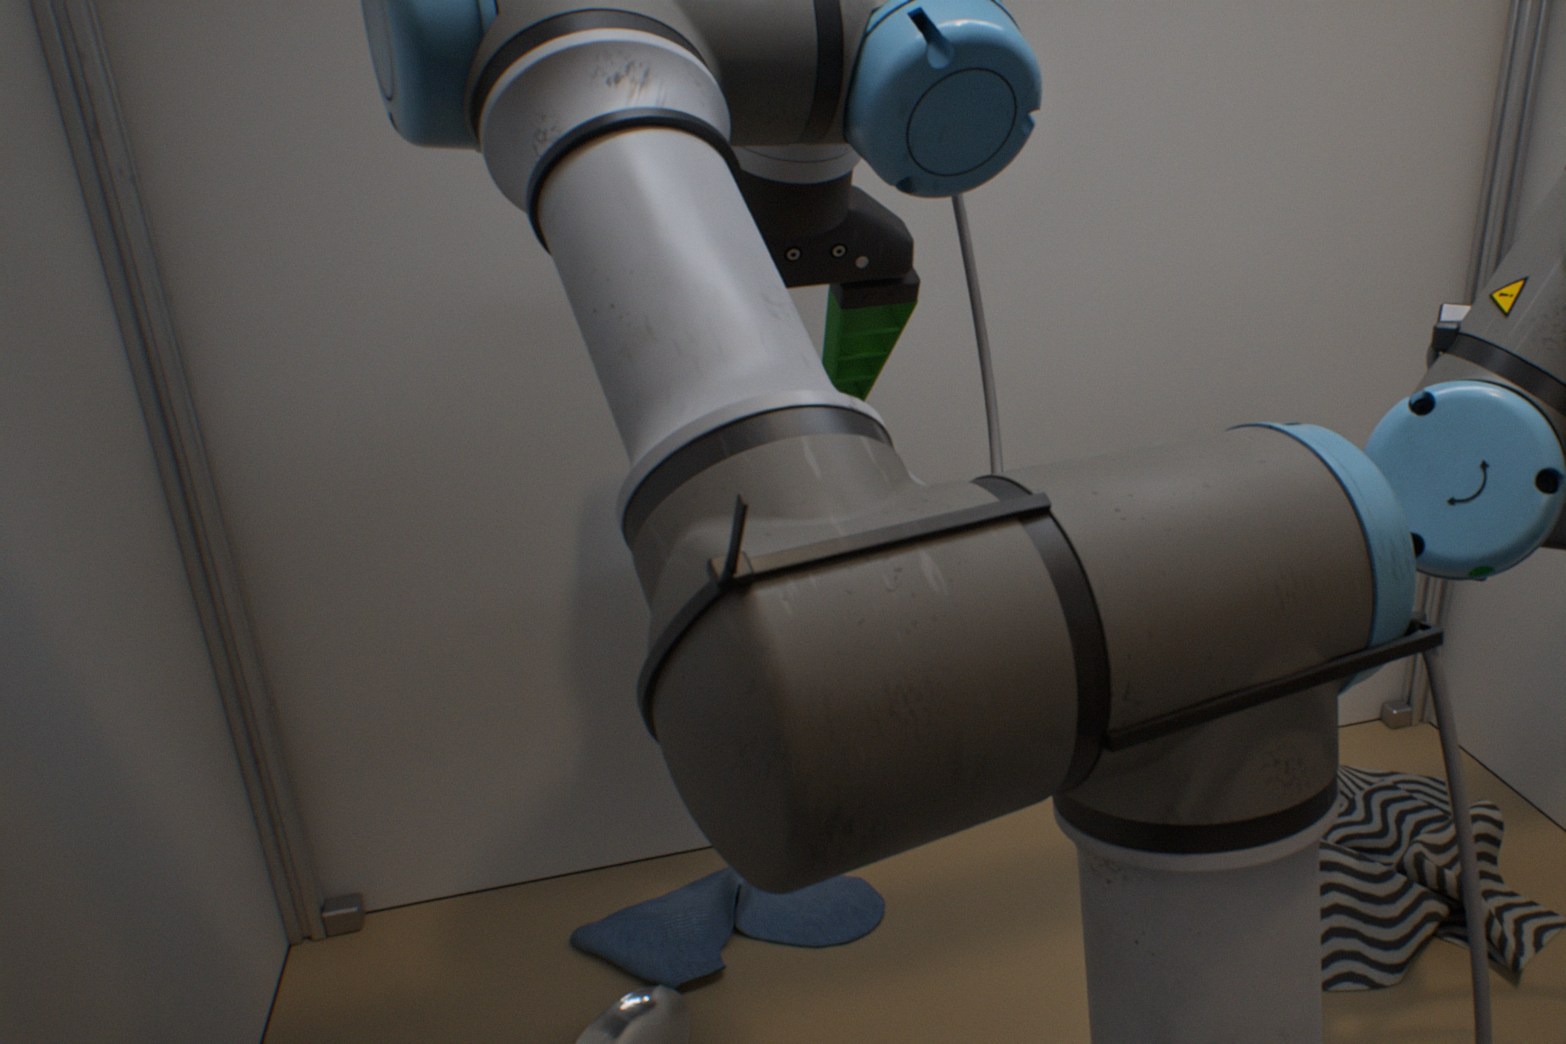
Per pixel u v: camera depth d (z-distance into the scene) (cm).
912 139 36.6
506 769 77.5
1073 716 24.4
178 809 59.8
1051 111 74.4
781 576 22.1
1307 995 31.1
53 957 46.0
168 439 62.3
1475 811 82.4
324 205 62.6
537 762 78.1
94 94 56.0
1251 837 28.3
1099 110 75.4
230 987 64.0
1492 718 96.3
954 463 80.8
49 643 48.7
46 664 48.2
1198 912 29.2
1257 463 28.7
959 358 78.2
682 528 24.1
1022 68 36.6
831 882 81.4
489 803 77.9
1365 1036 70.5
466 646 73.7
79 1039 47.3
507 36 29.6
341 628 70.7
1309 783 28.8
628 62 29.7
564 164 28.8
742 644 21.4
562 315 68.7
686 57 30.8
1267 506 27.7
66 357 53.4
